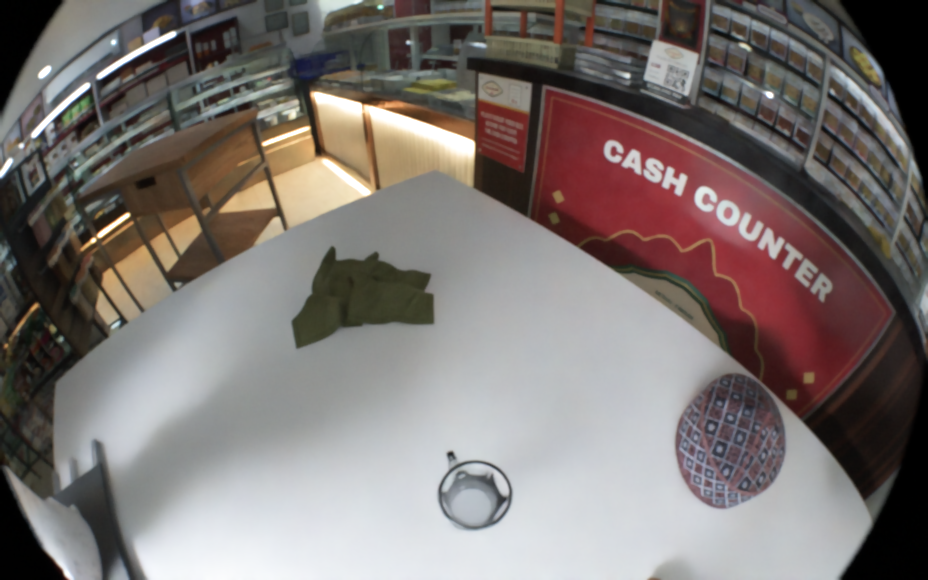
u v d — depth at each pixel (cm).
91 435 29.7
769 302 49.4
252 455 35.2
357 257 64.0
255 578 23.2
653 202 67.1
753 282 51.9
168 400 39.1
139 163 82.6
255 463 34.5
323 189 254.4
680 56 49.5
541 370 45.6
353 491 33.4
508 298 55.7
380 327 51.5
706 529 25.4
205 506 28.6
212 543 25.0
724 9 101.1
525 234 68.9
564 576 25.4
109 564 12.7
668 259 70.2
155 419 36.2
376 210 76.5
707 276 62.3
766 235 45.5
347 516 31.1
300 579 24.5
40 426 51.6
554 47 69.2
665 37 148.4
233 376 43.9
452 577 26.3
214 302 55.3
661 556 24.7
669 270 71.1
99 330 100.8
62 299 69.5
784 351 48.1
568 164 82.5
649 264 75.6
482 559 27.8
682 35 135.8
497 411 41.3
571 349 48.0
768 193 41.7
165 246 210.4
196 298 56.1
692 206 58.9
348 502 32.3
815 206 31.6
